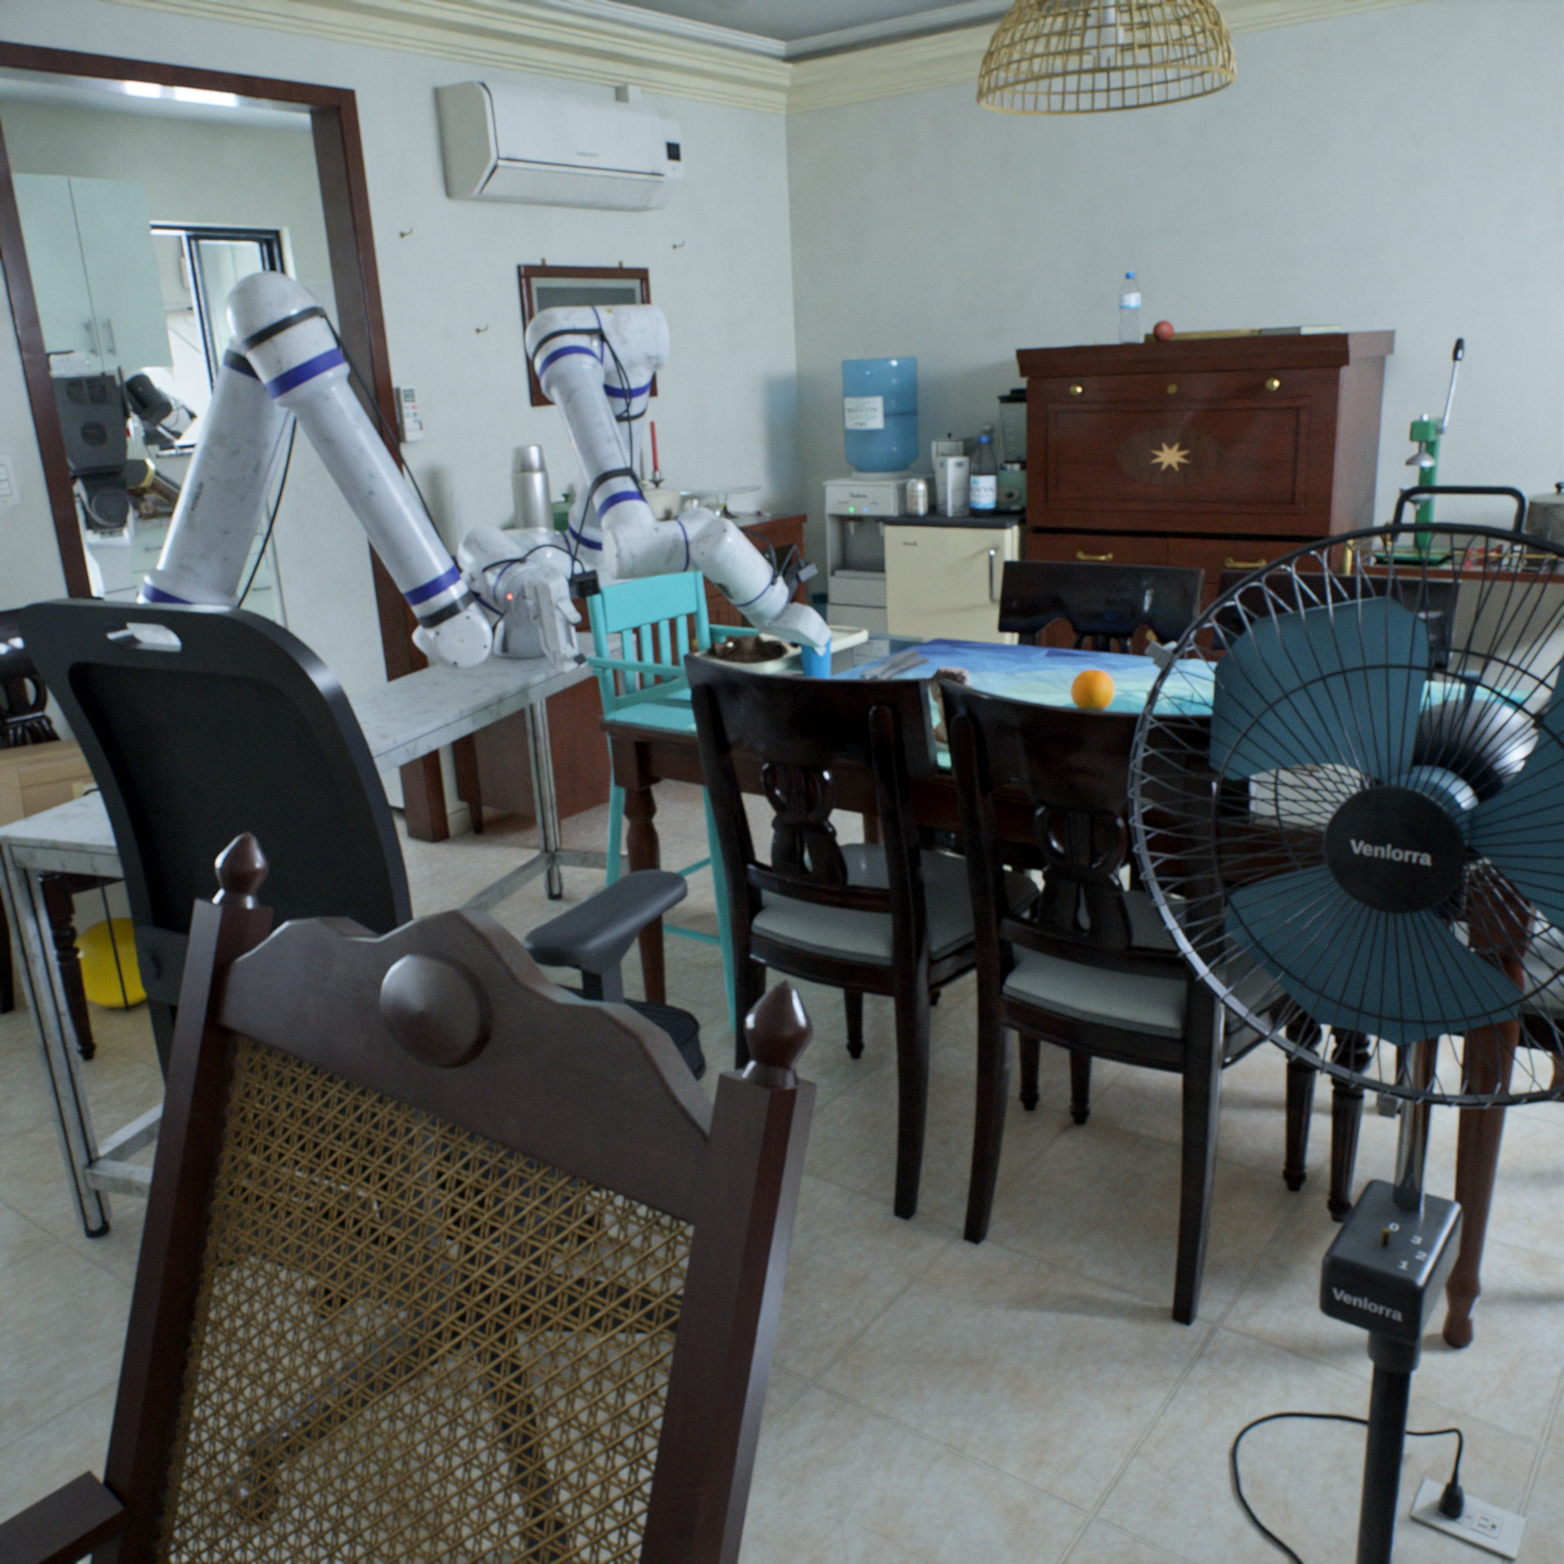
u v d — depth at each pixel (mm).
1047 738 1901
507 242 4231
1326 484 3936
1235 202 4312
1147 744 1823
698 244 4902
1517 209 3876
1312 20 4046
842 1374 1984
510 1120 779
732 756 2509
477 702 2881
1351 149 4083
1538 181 3829
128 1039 3122
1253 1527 1695
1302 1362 1962
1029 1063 2604
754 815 4434
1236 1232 2253
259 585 5864
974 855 2082
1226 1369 1956
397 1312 850
